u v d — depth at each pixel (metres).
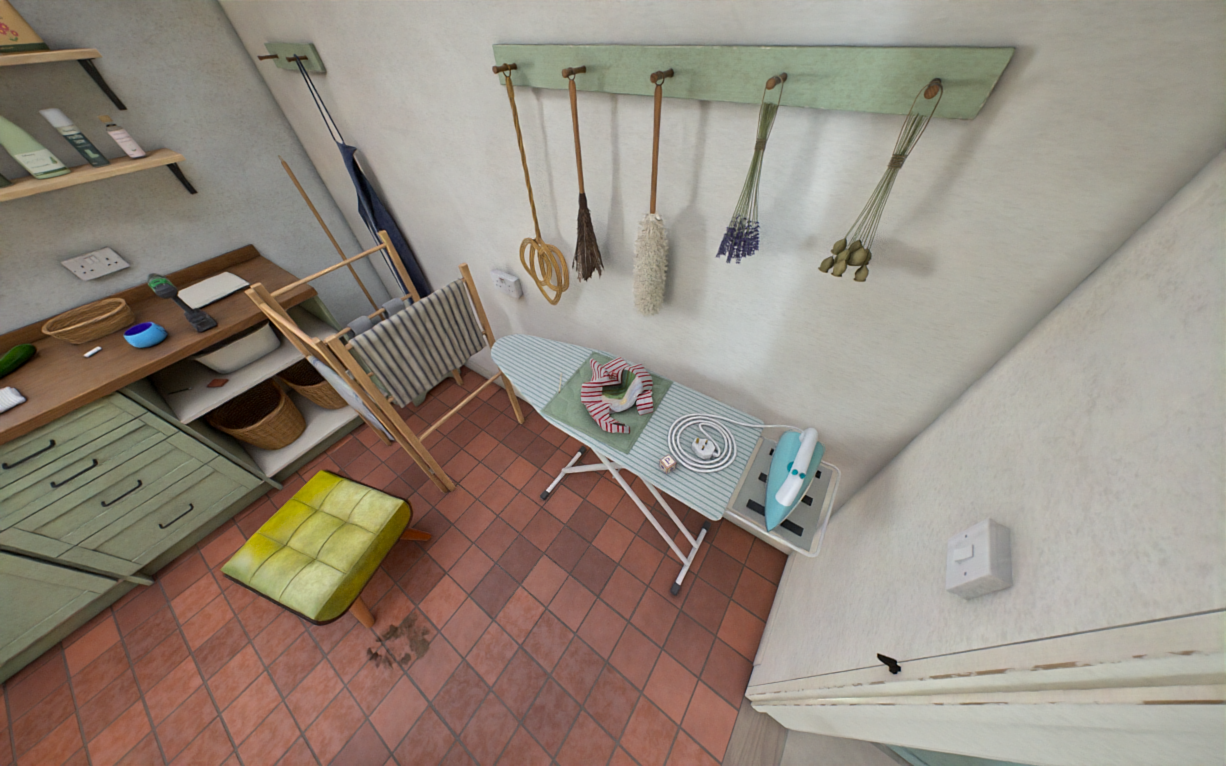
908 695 0.577
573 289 1.354
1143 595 0.316
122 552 1.527
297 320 2.007
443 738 1.275
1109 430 0.419
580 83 0.836
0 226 1.332
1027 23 0.470
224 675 1.423
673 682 1.355
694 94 0.718
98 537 1.445
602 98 0.848
